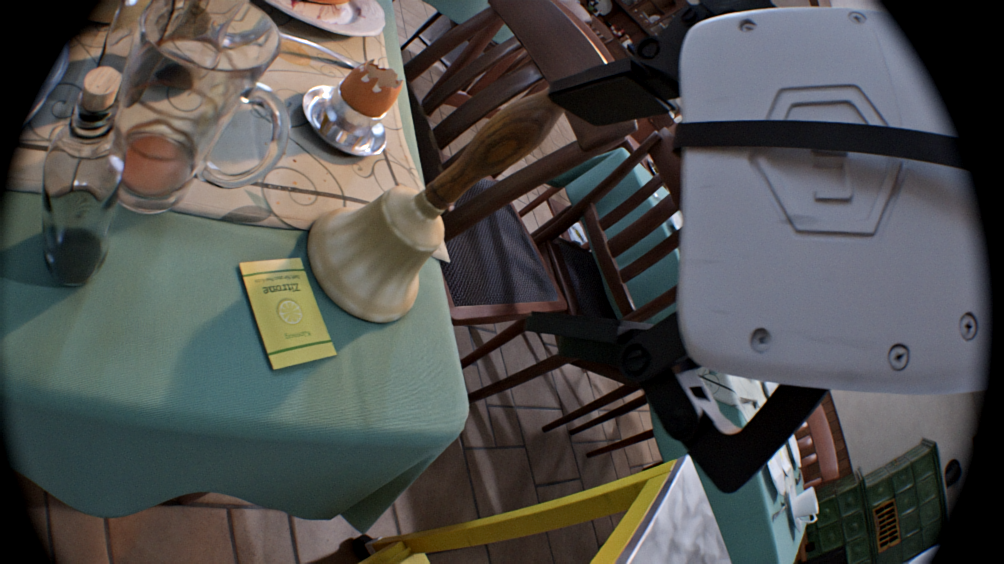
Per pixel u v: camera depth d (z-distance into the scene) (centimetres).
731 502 82.6
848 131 6.6
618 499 53.8
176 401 16.3
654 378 12.9
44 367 11.4
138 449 16.5
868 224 6.7
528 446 152.2
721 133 9.4
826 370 7.6
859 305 7.0
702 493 49.8
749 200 9.0
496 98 64.4
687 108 10.3
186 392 16.8
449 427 27.7
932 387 5.8
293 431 20.3
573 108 16.5
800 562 265.1
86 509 19.2
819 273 7.7
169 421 15.8
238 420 18.3
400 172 36.1
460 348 150.6
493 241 98.6
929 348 5.6
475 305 86.7
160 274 17.9
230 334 19.8
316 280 25.3
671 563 37.3
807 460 145.1
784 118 8.2
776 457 94.9
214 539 69.5
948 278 5.2
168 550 60.7
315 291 24.9
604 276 106.8
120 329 15.3
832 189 7.4
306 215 26.7
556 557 135.5
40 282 12.2
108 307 15.1
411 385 27.1
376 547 84.9
